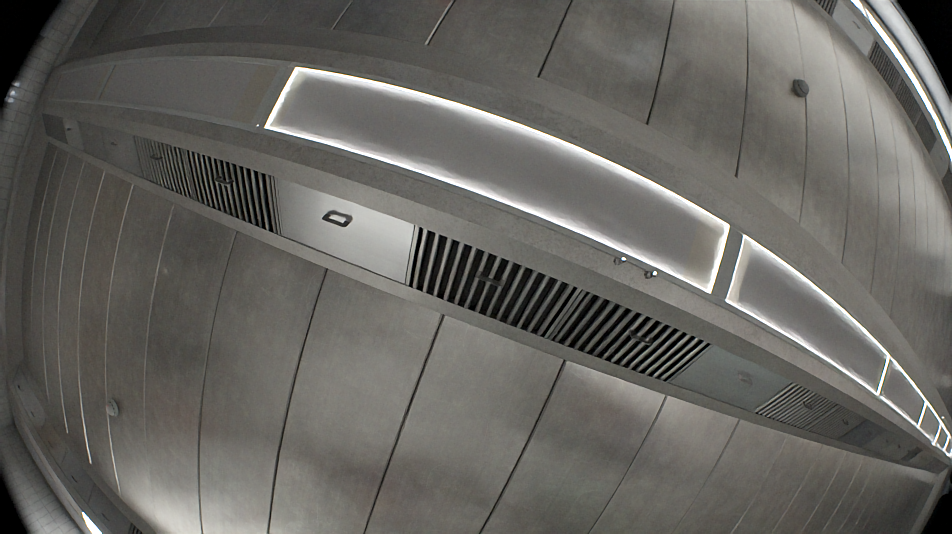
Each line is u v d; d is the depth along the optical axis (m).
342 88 0.886
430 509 1.237
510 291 1.050
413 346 1.203
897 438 1.032
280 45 0.879
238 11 1.123
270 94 0.879
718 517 1.243
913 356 1.089
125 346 1.216
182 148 0.952
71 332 1.219
